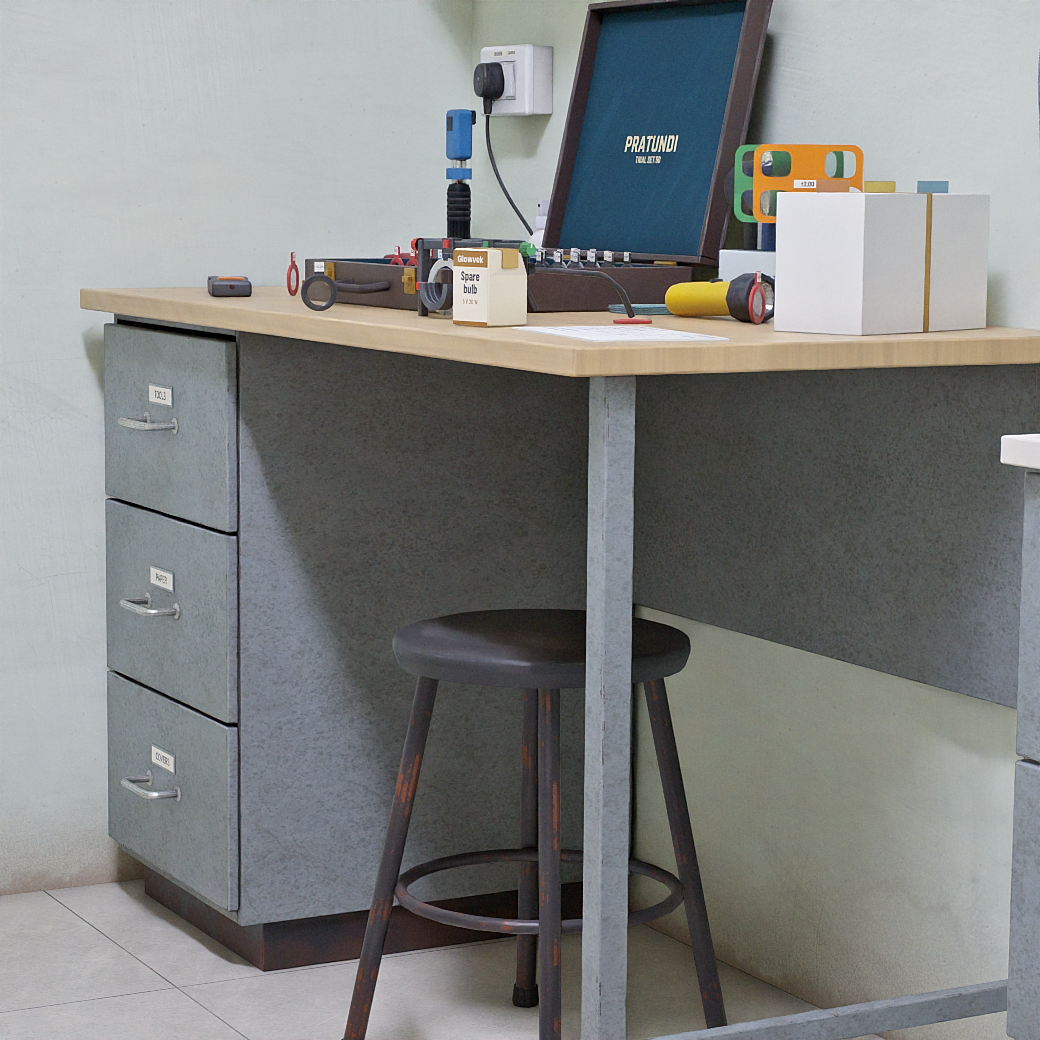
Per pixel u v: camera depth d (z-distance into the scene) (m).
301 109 3.449
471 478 3.107
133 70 3.336
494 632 2.678
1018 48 2.573
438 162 3.550
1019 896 1.936
